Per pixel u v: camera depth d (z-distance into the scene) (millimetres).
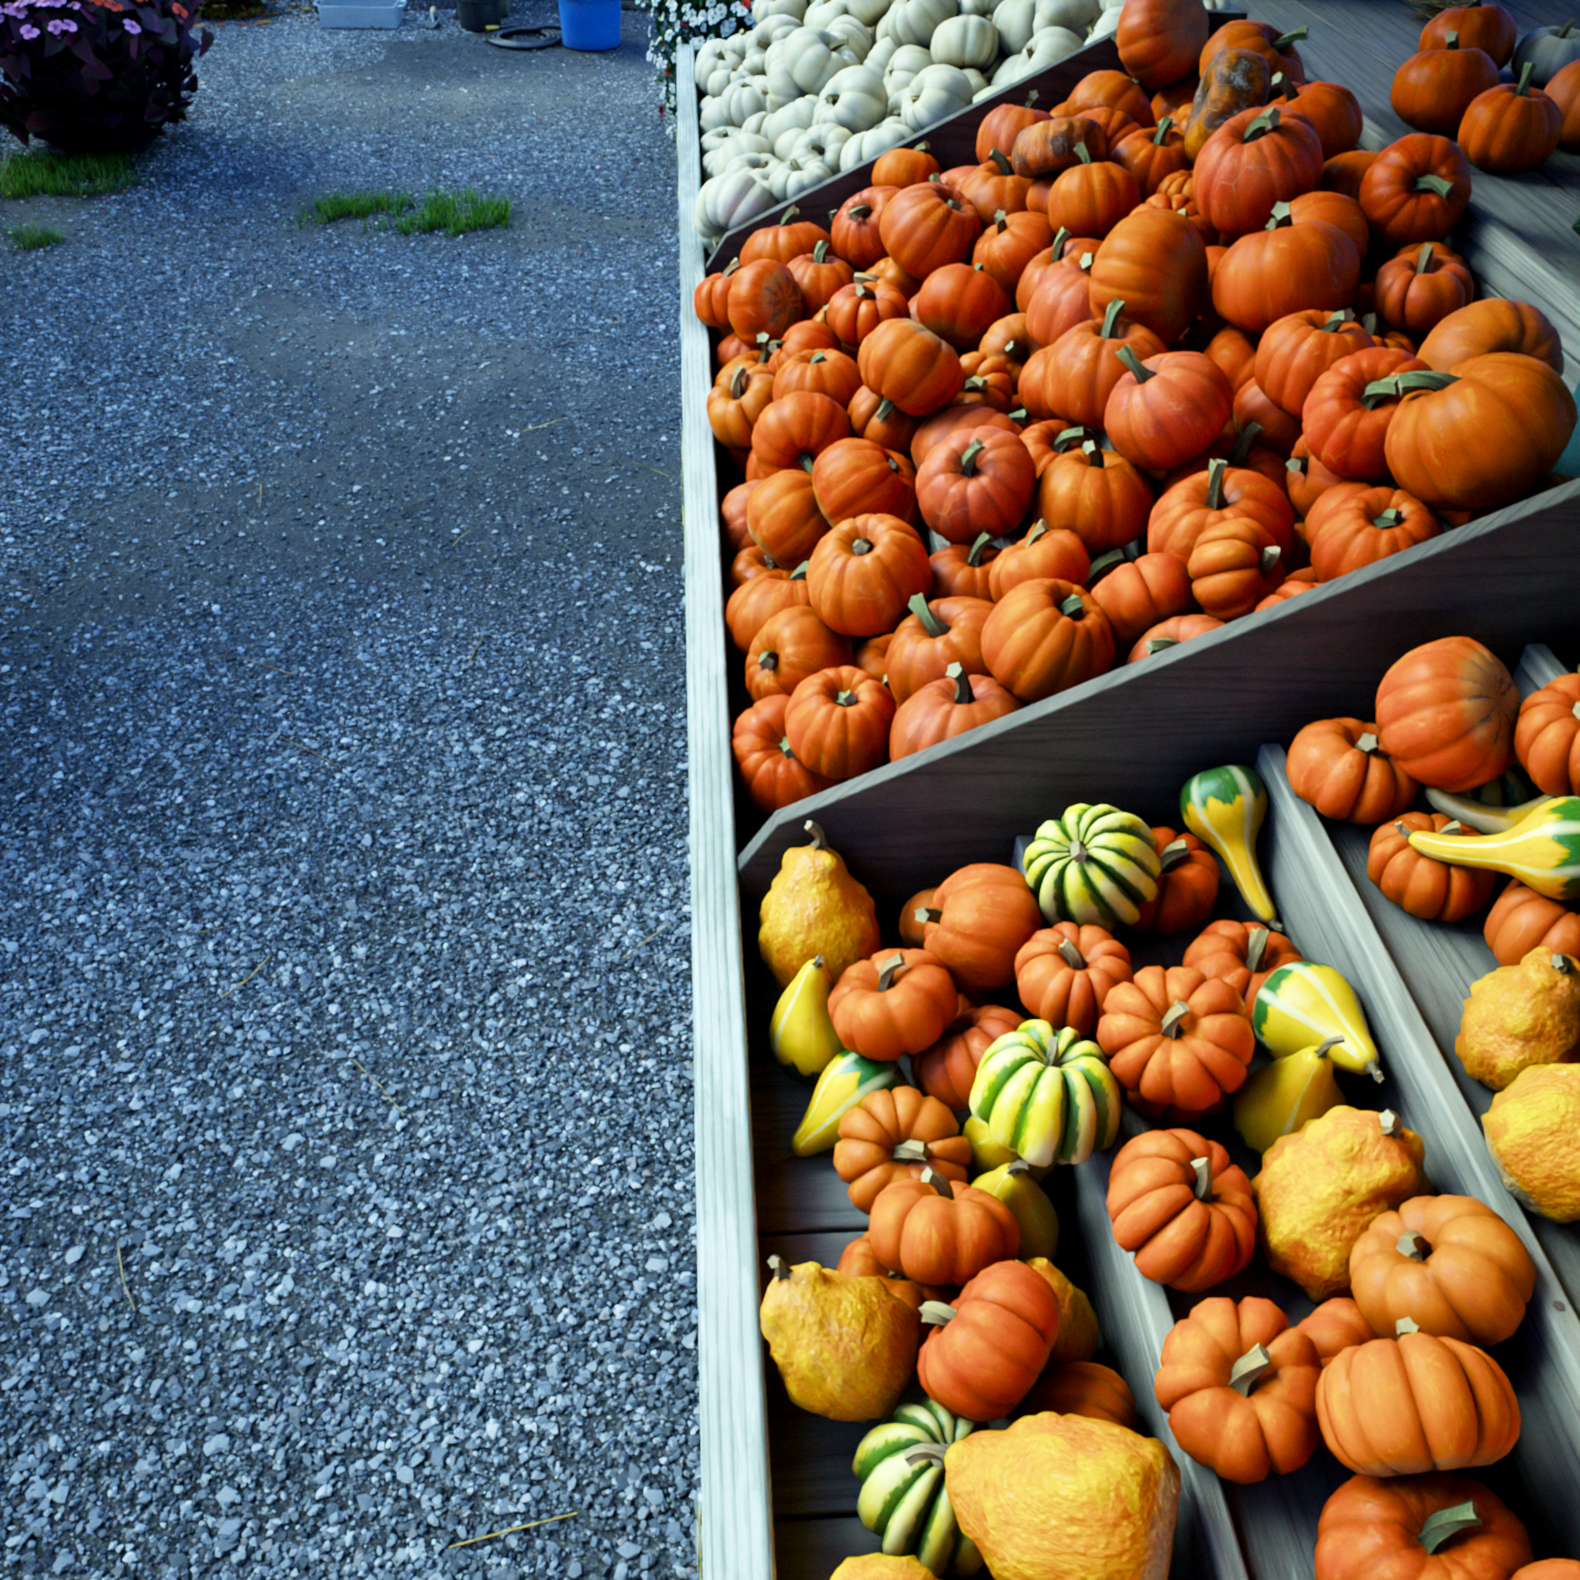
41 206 4773
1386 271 1386
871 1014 1013
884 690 1227
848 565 1303
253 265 4433
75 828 2470
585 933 2316
